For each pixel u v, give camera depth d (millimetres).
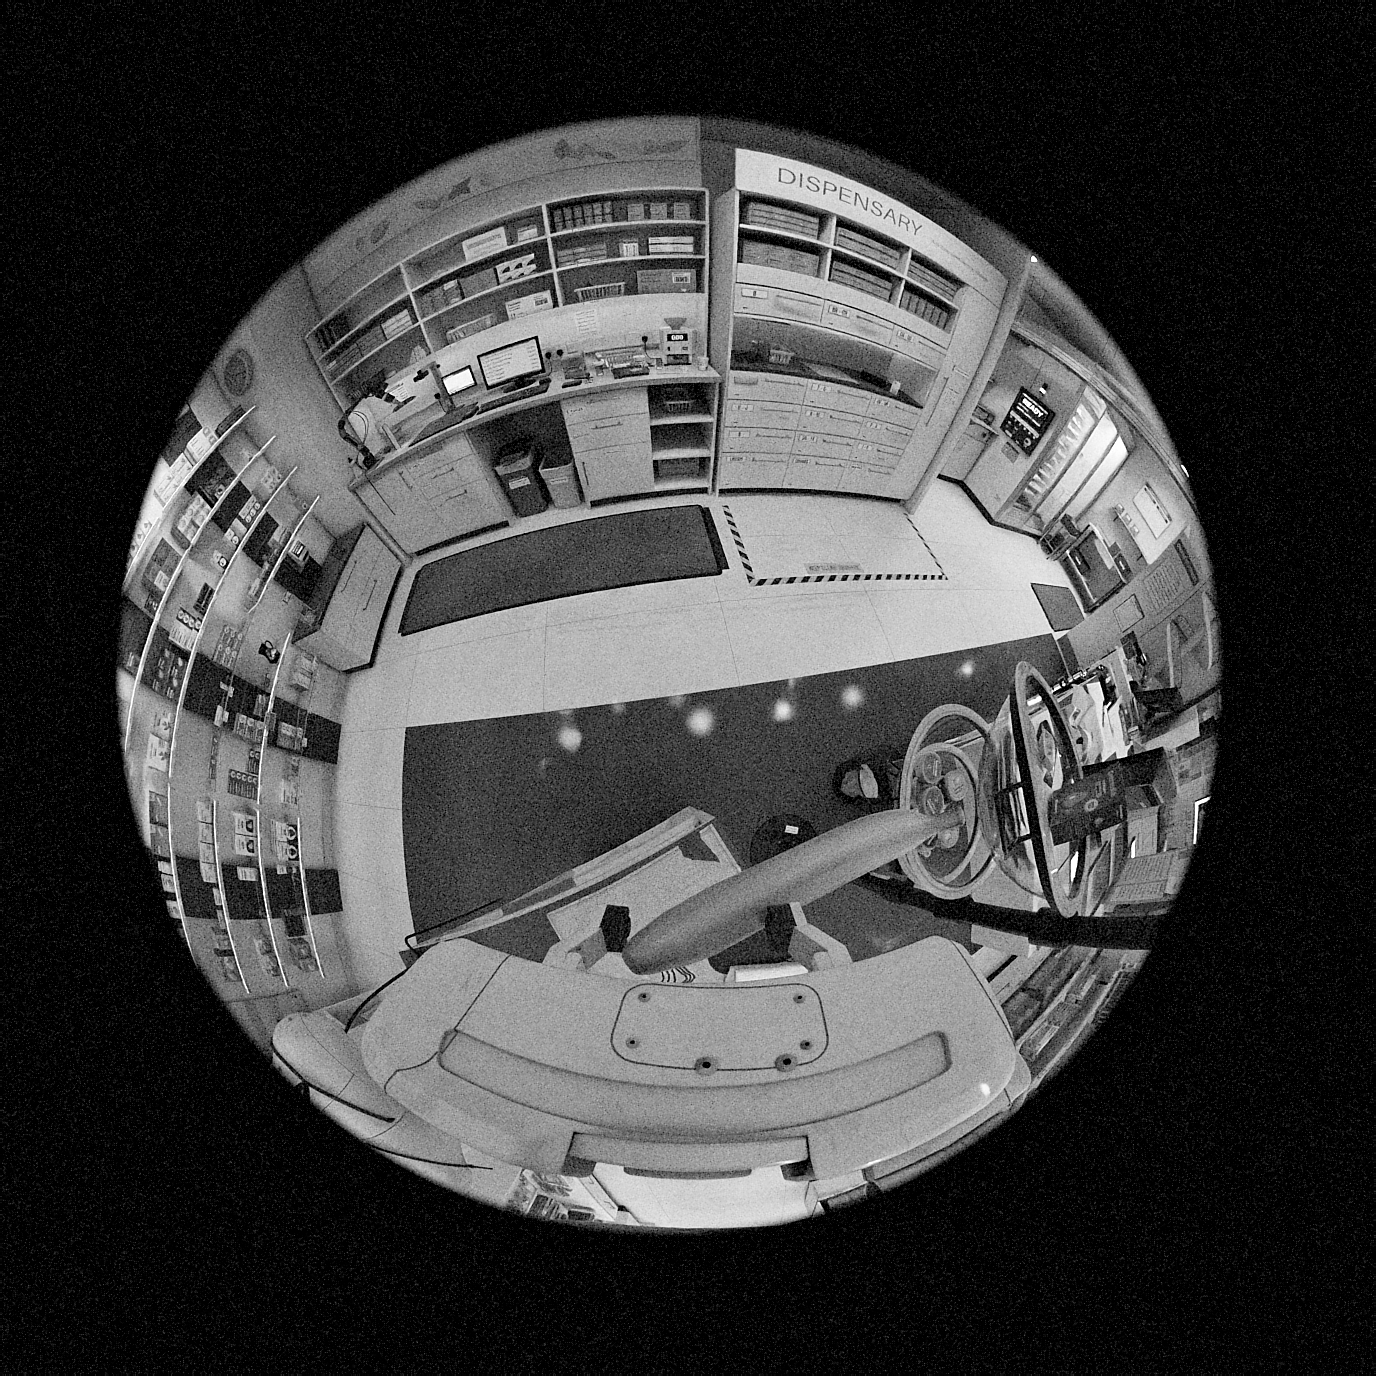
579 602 1762
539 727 1490
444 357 1062
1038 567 1979
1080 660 1296
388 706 1549
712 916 113
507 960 73
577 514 2069
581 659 1623
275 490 671
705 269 783
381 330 569
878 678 1533
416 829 1270
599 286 849
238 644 590
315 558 1275
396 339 721
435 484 1502
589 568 1849
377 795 1328
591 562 1868
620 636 1667
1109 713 408
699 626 1676
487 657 1650
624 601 1752
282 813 830
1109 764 191
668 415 1557
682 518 1996
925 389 1102
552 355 1303
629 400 1348
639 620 1701
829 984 60
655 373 1268
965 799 568
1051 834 174
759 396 1343
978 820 485
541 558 1907
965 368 801
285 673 1050
